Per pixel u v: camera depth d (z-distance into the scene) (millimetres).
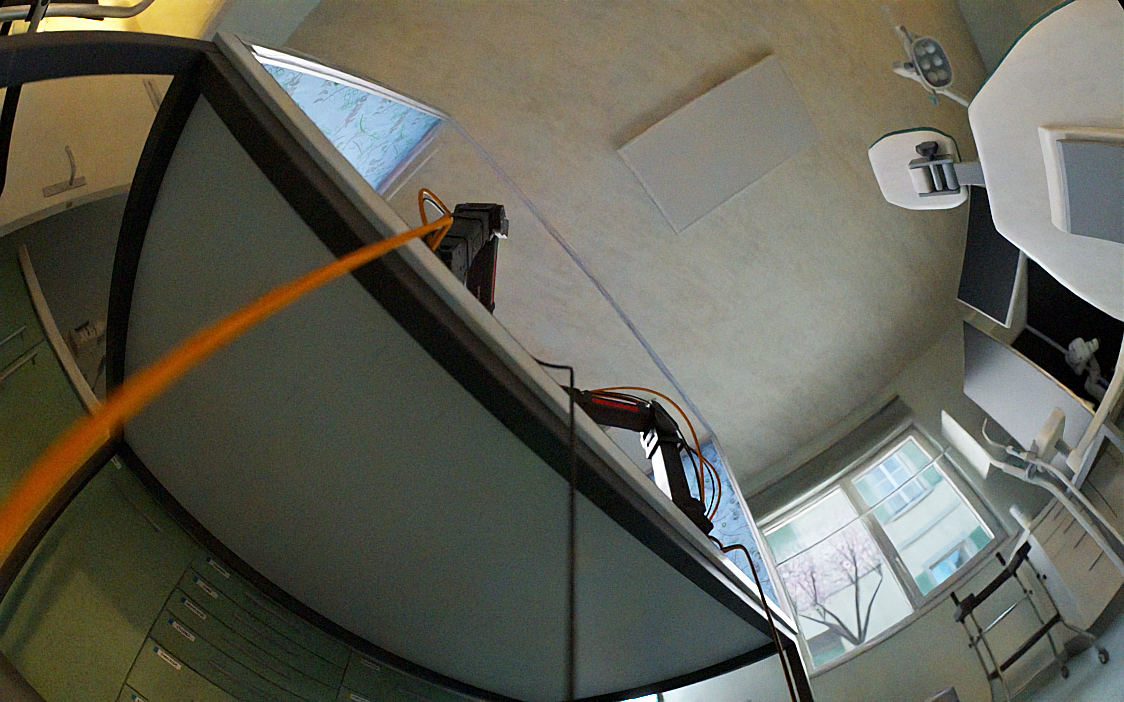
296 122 230
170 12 967
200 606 507
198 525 530
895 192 513
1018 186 241
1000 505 1142
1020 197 247
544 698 873
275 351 332
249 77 201
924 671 910
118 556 356
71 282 631
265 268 290
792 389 2538
